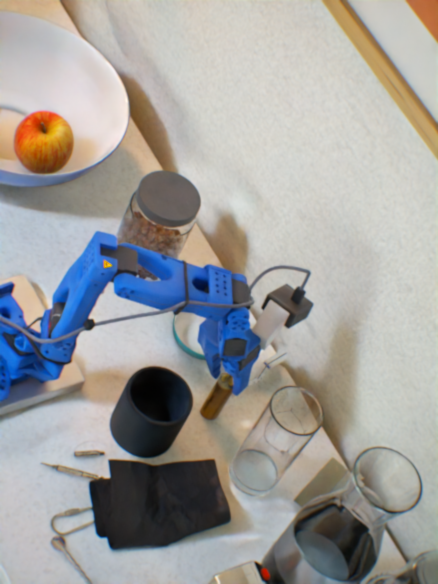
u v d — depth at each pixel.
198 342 1.500
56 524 1.439
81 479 1.481
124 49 1.863
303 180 1.583
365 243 1.512
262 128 1.629
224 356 1.444
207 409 1.569
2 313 1.511
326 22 1.480
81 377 1.541
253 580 1.393
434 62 1.335
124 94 1.734
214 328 1.475
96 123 1.754
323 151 1.537
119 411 1.479
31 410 1.514
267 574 1.416
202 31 1.690
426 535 1.545
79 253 1.675
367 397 1.577
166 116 1.811
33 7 1.919
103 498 1.453
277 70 1.576
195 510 1.475
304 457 1.598
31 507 1.441
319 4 1.483
